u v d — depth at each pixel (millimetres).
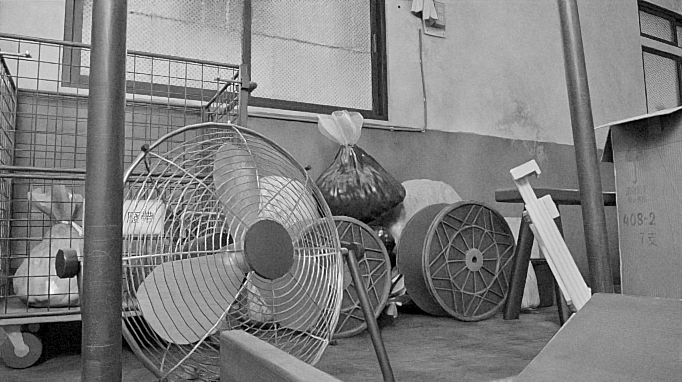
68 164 1924
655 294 1895
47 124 1862
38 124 1888
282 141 2344
